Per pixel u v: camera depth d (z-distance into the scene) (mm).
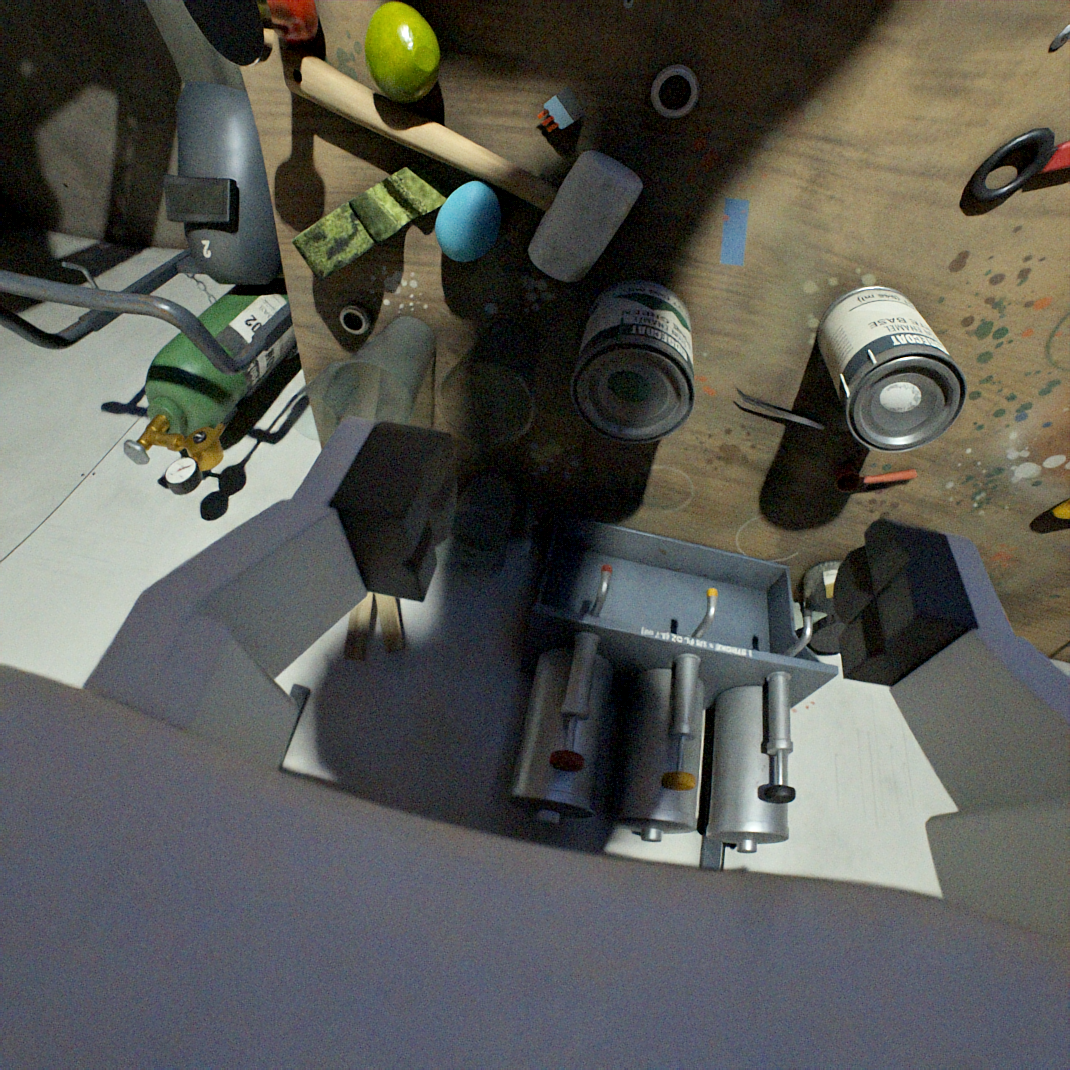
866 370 360
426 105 369
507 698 674
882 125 316
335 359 619
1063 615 688
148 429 685
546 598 752
